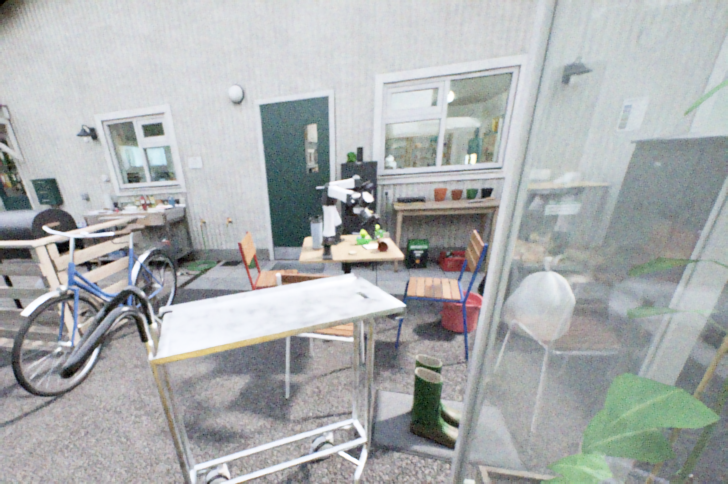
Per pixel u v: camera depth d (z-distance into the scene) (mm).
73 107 4594
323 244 2125
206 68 3974
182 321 1025
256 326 956
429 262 4177
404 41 3403
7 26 4364
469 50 3312
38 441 1794
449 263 3824
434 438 1577
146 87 4233
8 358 2676
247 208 4595
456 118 9145
